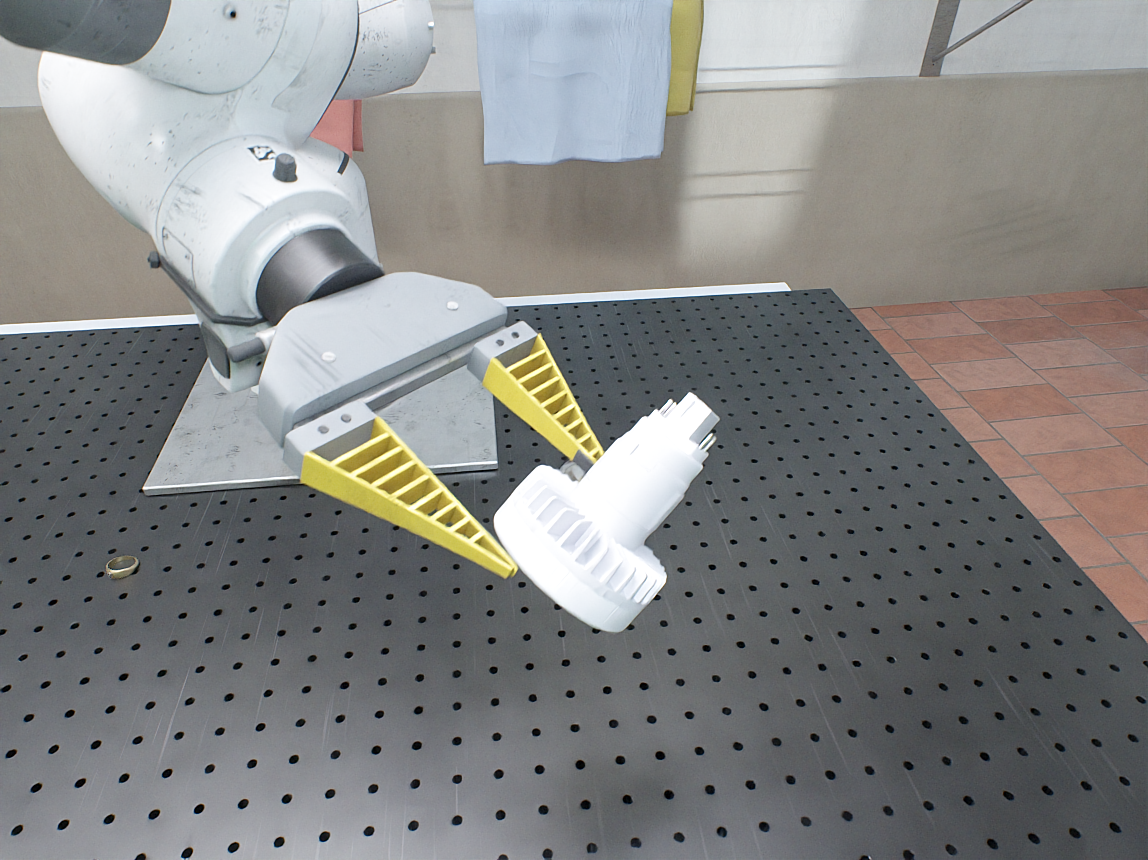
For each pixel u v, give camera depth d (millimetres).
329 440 307
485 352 374
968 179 2293
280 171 347
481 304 386
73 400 782
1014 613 560
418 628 548
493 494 666
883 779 458
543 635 543
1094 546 1628
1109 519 1696
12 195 1914
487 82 1514
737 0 1904
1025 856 422
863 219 2320
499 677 515
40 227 1971
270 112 381
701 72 1994
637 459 319
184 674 517
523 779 458
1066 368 2209
